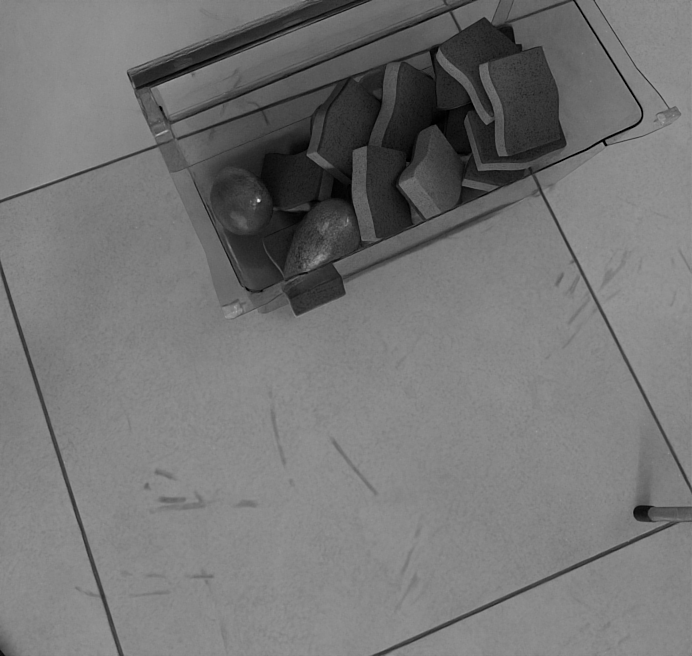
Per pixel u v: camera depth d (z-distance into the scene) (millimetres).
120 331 837
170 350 833
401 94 782
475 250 869
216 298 848
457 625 768
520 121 742
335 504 795
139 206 874
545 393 829
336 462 806
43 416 812
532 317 850
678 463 815
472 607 773
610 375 836
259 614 767
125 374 825
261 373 828
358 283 856
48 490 793
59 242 861
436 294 855
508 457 811
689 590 781
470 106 851
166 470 800
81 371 825
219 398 821
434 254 867
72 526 784
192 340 836
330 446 810
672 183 895
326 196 802
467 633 766
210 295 849
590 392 830
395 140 790
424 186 751
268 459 805
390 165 764
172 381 824
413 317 848
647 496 804
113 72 916
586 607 775
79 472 798
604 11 952
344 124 777
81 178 881
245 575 776
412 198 762
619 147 905
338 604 771
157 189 880
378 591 775
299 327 842
